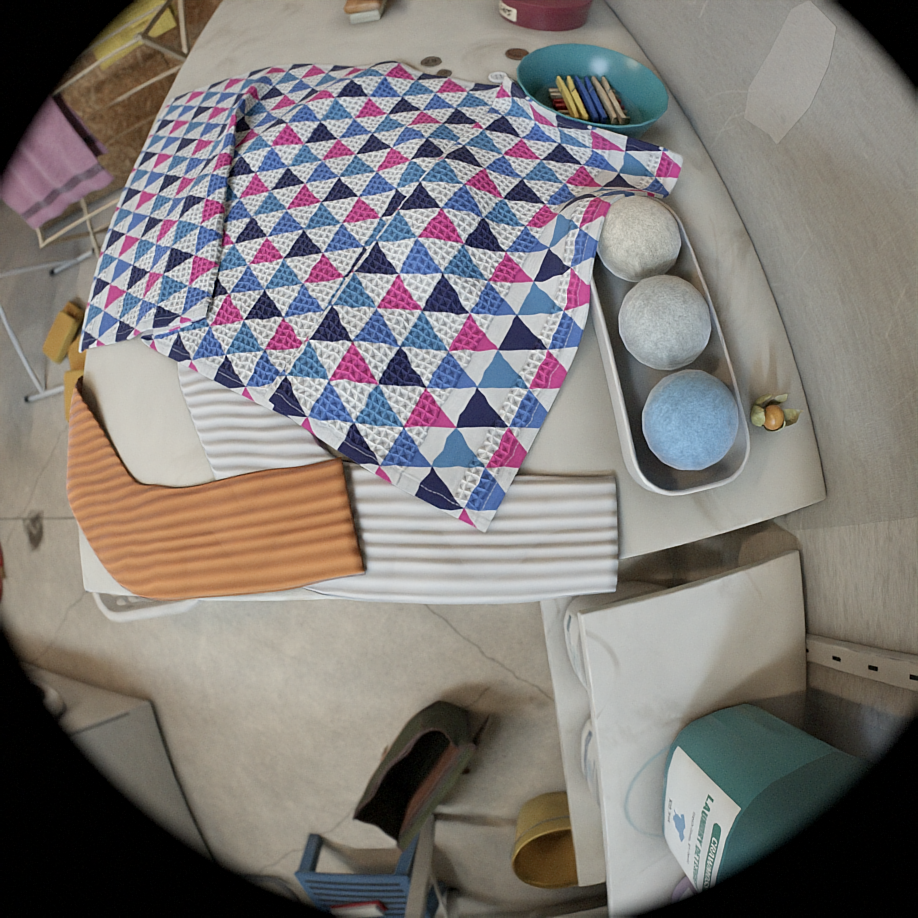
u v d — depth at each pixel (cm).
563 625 63.7
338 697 105.4
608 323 34.3
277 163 39.2
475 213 35.6
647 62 44.4
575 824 53.5
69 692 84.3
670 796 25.7
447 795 97.1
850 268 25.3
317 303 35.1
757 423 30.9
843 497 29.1
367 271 34.8
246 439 32.2
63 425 125.6
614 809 27.9
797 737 20.6
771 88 27.0
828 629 29.7
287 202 38.0
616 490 31.5
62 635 104.3
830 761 15.9
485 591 29.3
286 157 39.3
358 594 29.4
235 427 32.4
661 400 27.6
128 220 38.8
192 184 38.4
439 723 87.1
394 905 66.9
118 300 36.0
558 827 75.5
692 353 28.8
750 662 31.2
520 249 36.1
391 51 44.9
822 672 29.5
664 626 32.5
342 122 40.5
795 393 33.2
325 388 32.3
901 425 22.3
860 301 25.0
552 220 35.8
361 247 36.4
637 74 38.9
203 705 102.3
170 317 34.3
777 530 39.3
